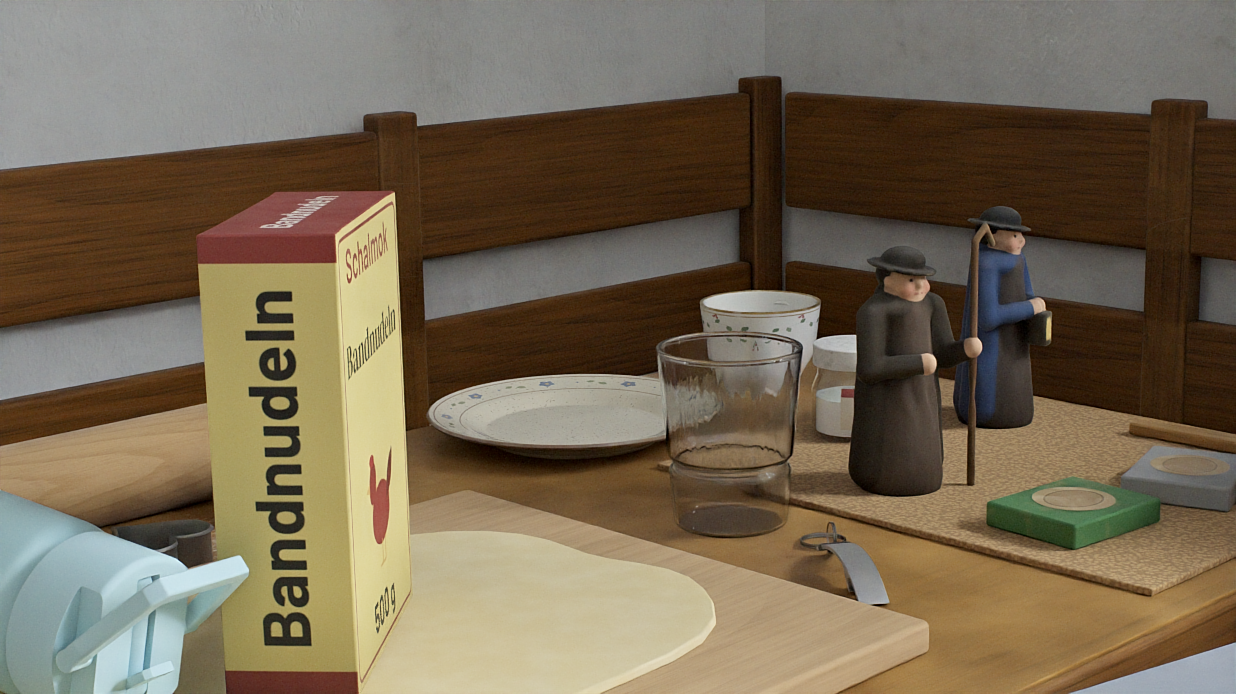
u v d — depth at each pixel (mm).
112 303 1614
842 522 1076
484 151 1862
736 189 2108
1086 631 905
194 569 736
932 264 2040
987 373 1241
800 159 2099
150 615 763
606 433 1248
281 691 790
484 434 1243
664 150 2025
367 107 1810
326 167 1741
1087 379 1873
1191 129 1746
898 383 1099
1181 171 1759
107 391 1623
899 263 1091
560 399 1328
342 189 1756
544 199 1922
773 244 2155
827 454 1199
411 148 1797
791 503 1113
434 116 1865
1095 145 1826
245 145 1686
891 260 1093
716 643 855
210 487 1120
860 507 1090
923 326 1099
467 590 915
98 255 1599
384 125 1773
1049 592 958
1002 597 953
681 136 2039
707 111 2060
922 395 1101
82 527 777
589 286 2034
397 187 1792
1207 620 935
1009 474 1148
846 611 892
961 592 961
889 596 957
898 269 1086
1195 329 1779
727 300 1418
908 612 935
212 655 839
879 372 1089
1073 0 1865
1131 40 1825
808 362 1386
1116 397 1852
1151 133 1776
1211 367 1773
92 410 1616
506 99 1923
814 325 1368
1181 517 1060
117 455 1076
